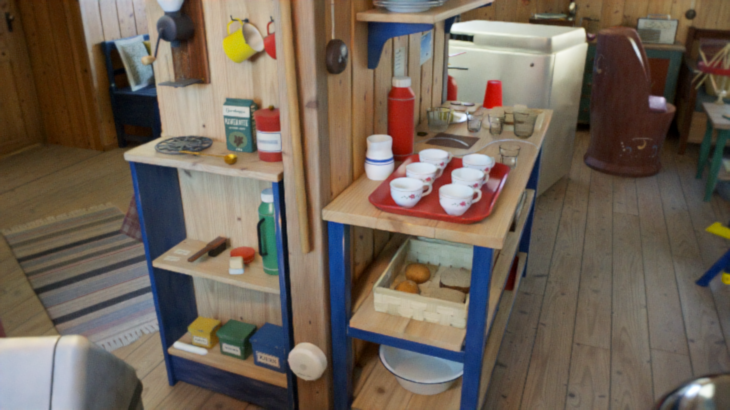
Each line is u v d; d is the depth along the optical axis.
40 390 0.837
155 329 2.325
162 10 1.666
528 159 1.829
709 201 3.469
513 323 2.347
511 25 3.590
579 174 3.920
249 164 1.563
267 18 1.550
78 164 4.195
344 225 1.509
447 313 1.566
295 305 1.630
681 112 4.434
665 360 2.115
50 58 4.321
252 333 1.903
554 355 2.155
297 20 1.304
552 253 2.891
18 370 0.843
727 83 4.053
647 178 3.843
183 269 1.774
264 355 1.835
